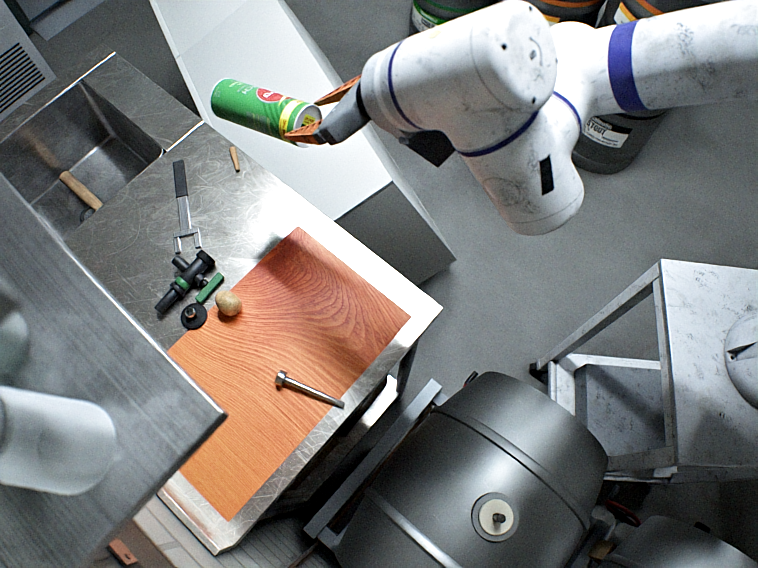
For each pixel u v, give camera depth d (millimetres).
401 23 2469
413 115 508
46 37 2455
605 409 1443
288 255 980
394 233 1375
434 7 2027
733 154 2194
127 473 361
